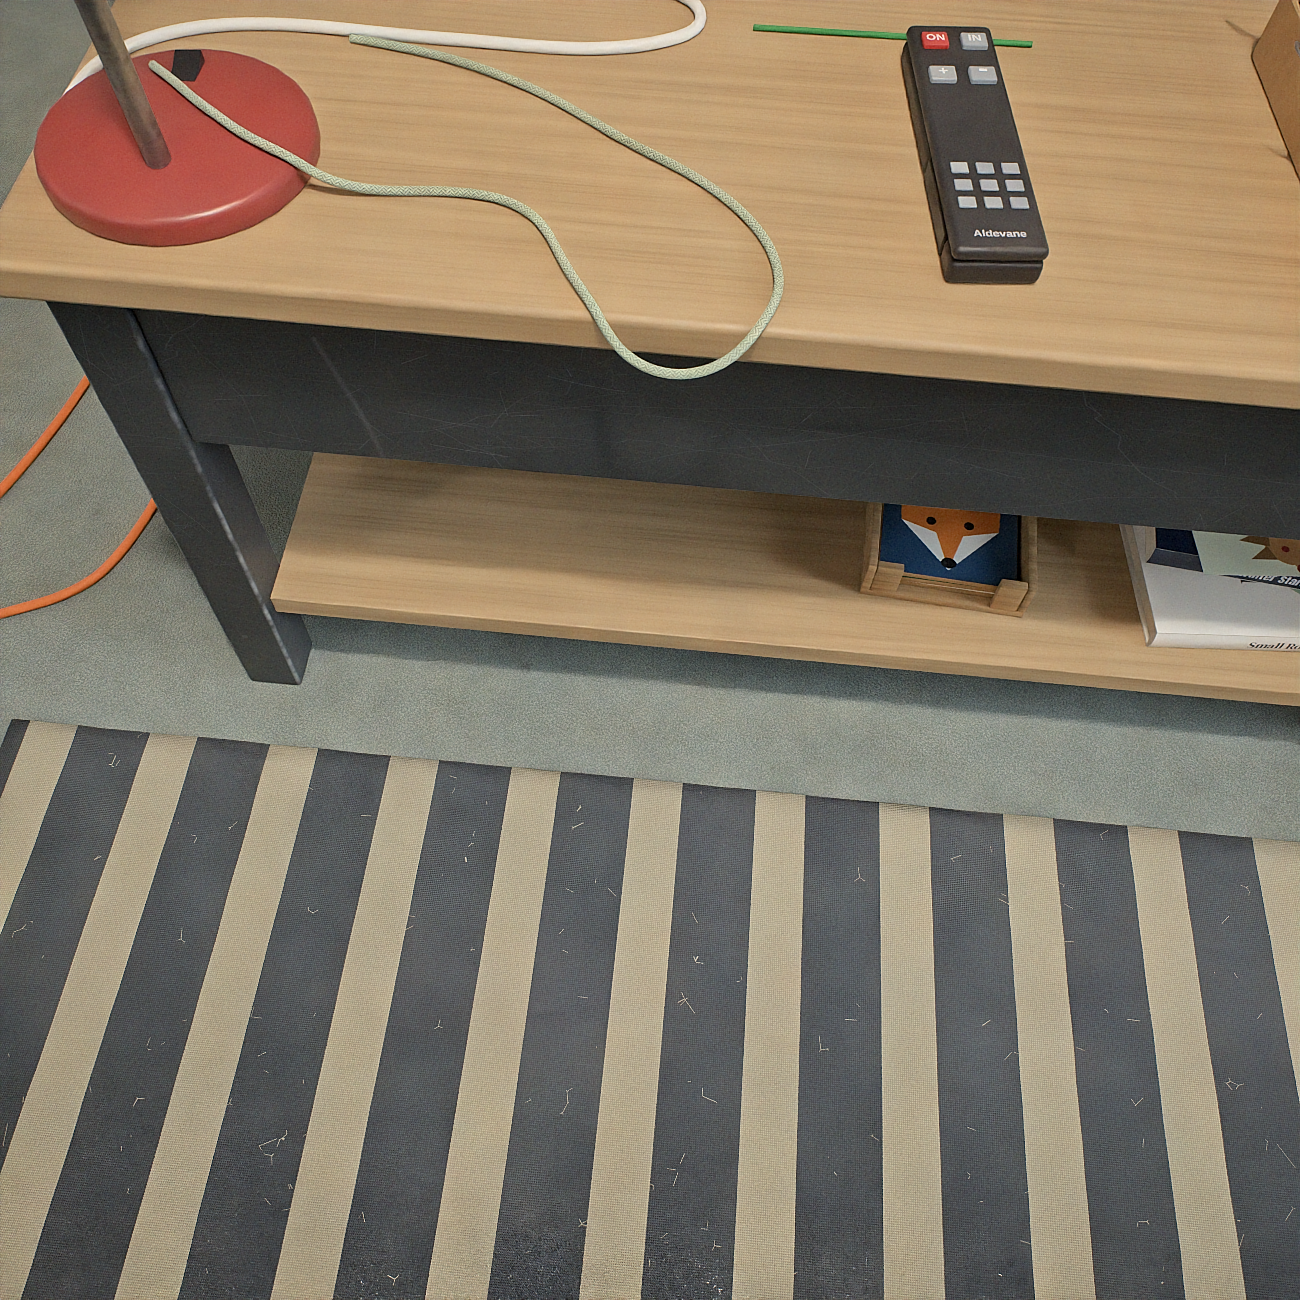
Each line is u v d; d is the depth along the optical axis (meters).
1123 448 0.598
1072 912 0.826
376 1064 0.762
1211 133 0.605
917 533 0.829
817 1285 0.705
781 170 0.582
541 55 0.624
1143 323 0.534
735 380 0.582
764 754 0.883
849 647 0.805
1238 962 0.812
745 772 0.875
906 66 0.612
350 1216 0.717
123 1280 0.697
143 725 0.882
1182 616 0.802
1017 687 0.918
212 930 0.805
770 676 0.917
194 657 0.913
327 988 0.786
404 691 0.902
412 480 0.867
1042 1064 0.774
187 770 0.862
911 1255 0.715
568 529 0.849
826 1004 0.789
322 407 0.628
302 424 0.642
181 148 0.546
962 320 0.532
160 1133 0.739
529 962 0.798
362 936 0.804
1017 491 0.635
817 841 0.847
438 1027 0.775
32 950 0.793
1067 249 0.558
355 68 0.614
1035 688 0.918
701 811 0.857
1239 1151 0.749
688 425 0.614
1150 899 0.832
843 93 0.614
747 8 0.650
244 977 0.788
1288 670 0.804
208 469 0.689
